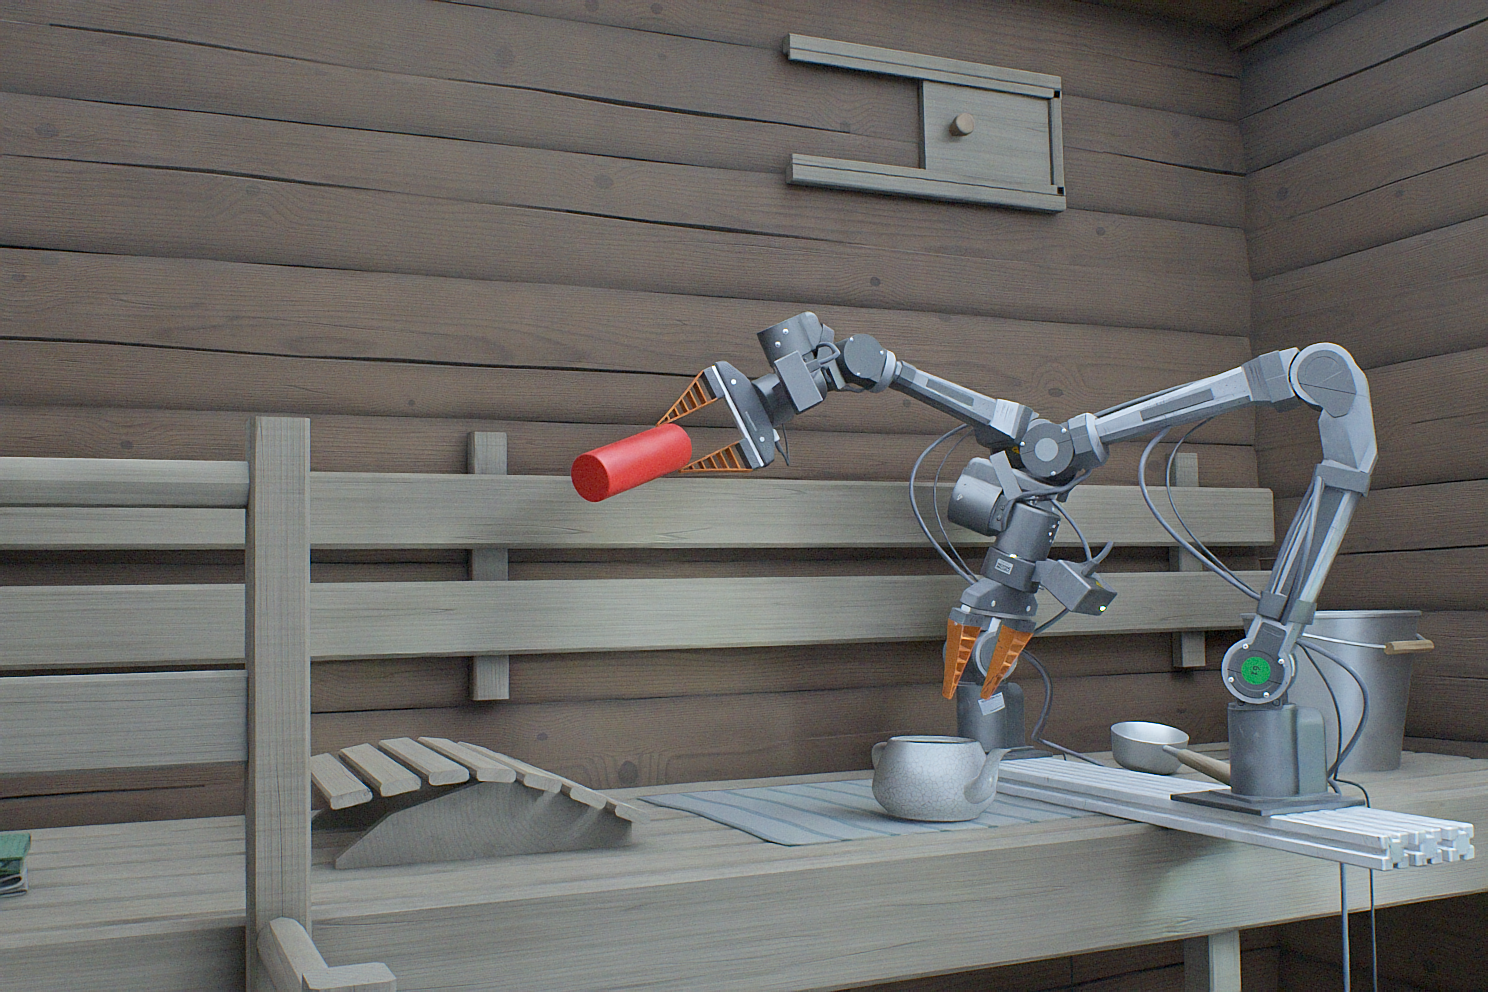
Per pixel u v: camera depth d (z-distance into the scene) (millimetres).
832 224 2035
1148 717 2202
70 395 1623
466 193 1823
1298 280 2249
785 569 1973
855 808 1605
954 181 2095
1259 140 2324
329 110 1763
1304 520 1335
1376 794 1621
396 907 1140
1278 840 1286
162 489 1048
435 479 1726
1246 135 2350
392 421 1772
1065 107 2219
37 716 1007
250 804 1056
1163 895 1442
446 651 1718
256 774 1056
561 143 1883
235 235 1705
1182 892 1452
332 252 1752
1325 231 2195
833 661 1990
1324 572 1345
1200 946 1517
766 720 1942
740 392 1733
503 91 1852
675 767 1885
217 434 1683
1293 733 1355
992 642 1810
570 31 1898
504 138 1854
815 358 1789
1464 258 1964
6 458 1016
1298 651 1836
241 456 1692
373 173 1776
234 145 1712
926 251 2096
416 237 1793
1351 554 2147
